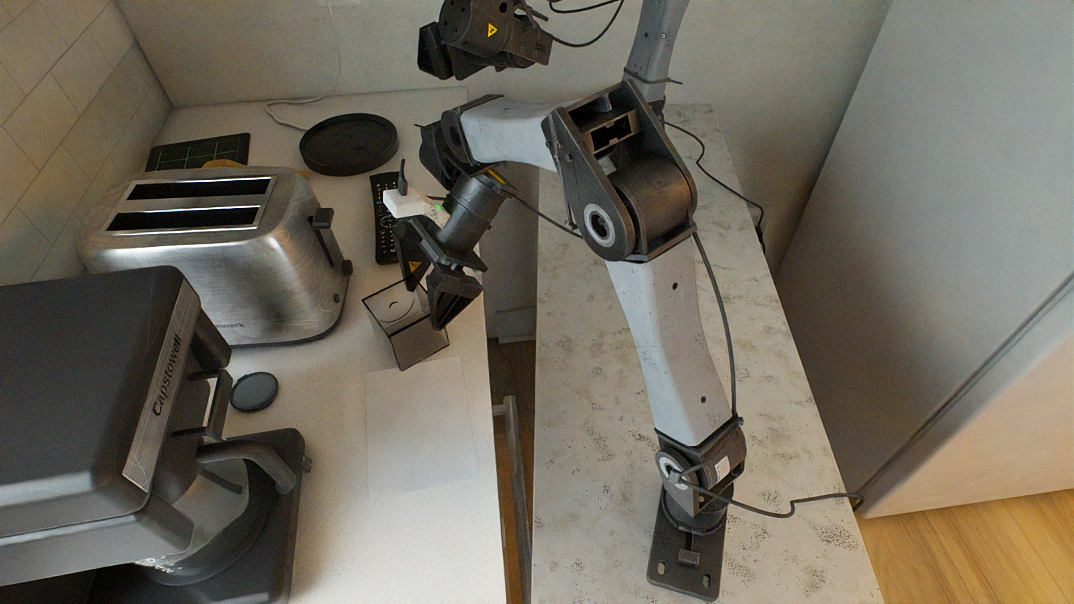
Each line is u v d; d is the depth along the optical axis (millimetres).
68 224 870
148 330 415
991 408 1070
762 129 1455
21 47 817
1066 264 885
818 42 1296
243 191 740
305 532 630
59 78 885
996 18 959
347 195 1009
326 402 736
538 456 696
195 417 477
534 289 1794
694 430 526
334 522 636
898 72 1196
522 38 704
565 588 599
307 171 1037
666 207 441
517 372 1856
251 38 1127
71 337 409
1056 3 858
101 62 987
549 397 749
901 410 1300
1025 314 965
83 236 662
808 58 1323
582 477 678
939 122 1103
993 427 1141
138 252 653
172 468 431
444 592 589
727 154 1097
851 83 1389
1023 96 926
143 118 1091
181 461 446
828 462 689
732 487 602
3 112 775
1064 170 873
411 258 759
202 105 1206
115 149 999
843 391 1521
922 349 1213
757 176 1570
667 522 633
